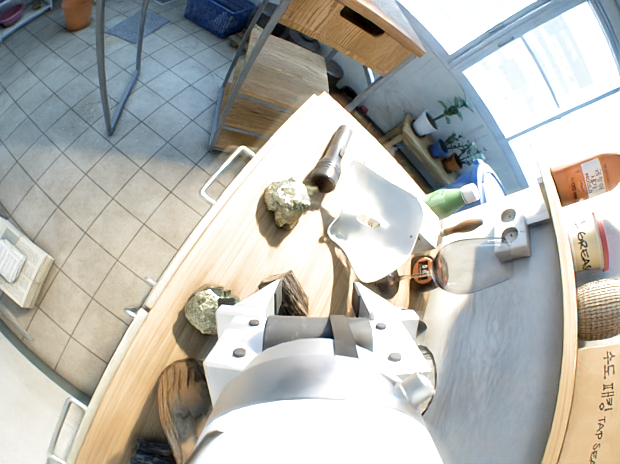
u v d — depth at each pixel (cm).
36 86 70.2
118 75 100.2
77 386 66.2
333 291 39.1
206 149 121.9
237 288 31.6
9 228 55.9
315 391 5.6
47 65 73.4
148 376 23.2
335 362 6.8
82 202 84.4
